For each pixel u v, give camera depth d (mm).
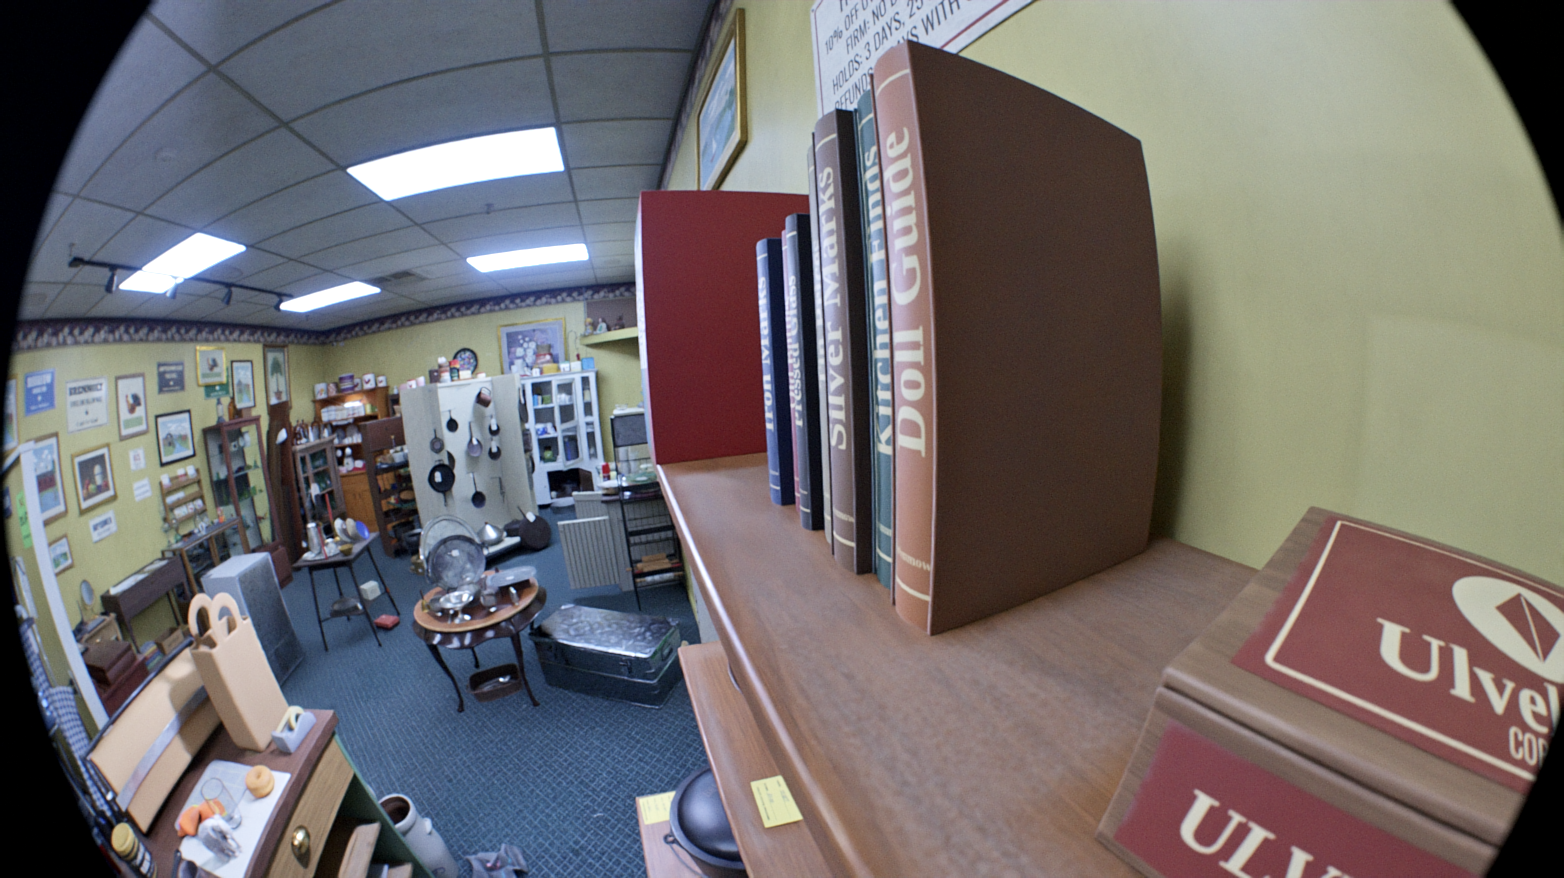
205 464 2286
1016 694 133
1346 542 86
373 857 819
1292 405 161
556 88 1485
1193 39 142
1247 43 112
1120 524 205
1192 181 186
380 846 831
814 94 608
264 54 425
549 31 1095
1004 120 145
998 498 171
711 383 516
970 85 137
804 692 145
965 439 161
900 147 144
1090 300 173
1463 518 64
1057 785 94
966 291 151
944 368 153
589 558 3570
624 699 2352
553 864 1290
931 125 136
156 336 1409
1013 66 279
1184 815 55
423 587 3614
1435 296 69
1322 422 145
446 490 3662
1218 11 116
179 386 1842
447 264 3673
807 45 597
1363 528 91
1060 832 80
